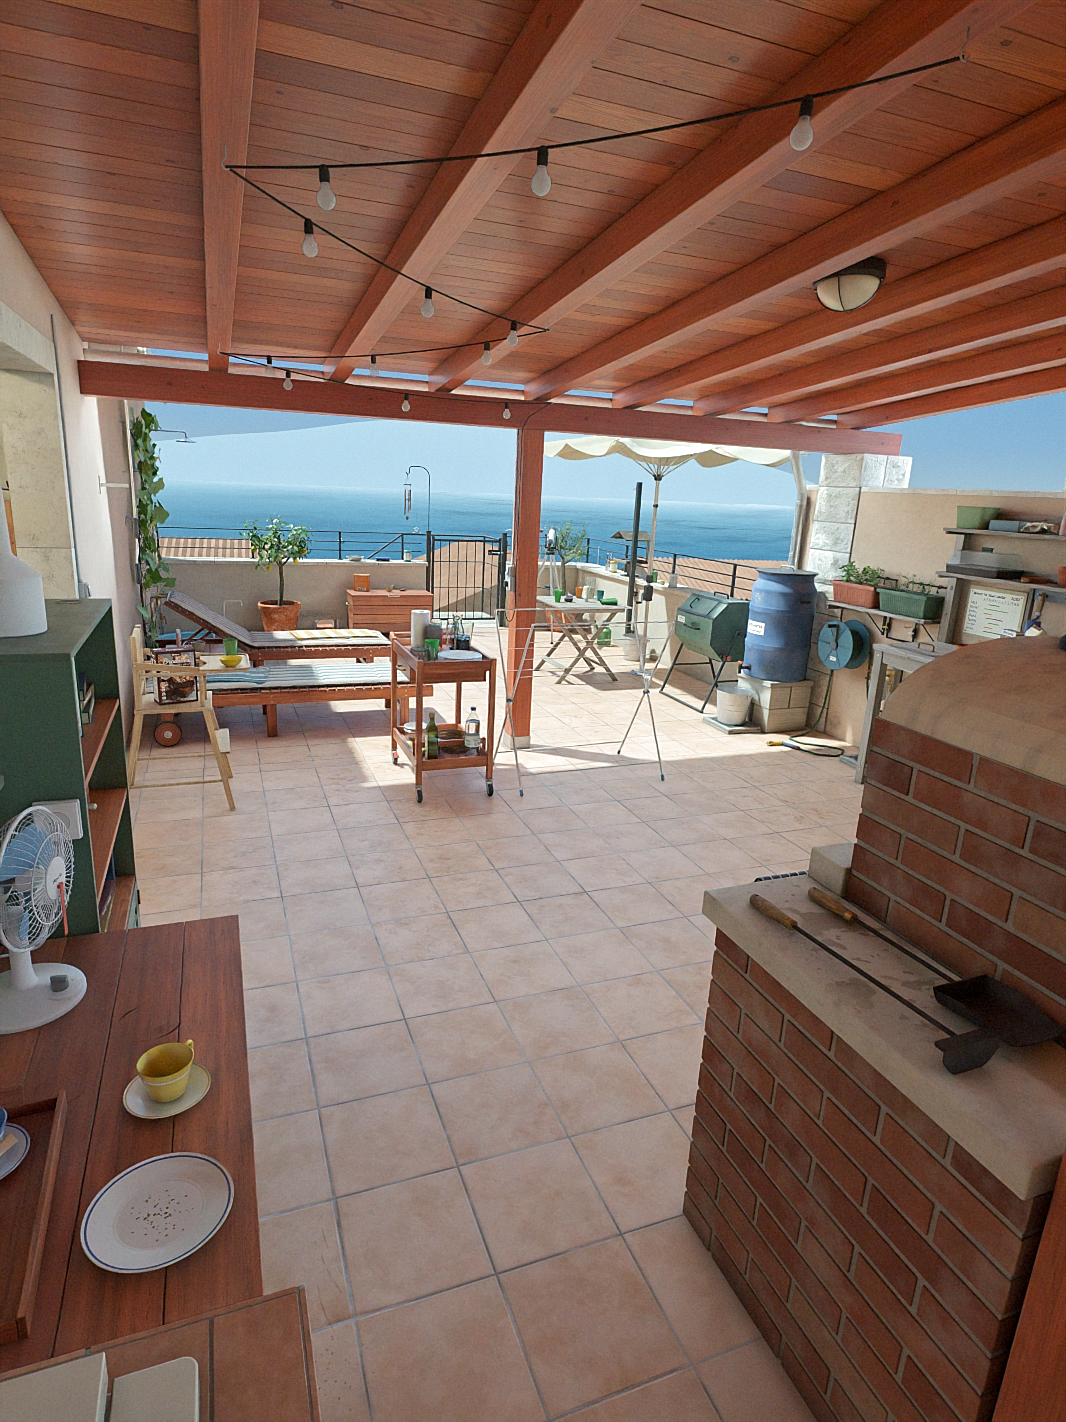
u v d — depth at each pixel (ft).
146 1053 4.465
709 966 10.172
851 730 19.786
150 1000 5.266
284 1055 8.244
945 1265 4.170
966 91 6.161
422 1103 7.699
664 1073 8.257
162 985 5.424
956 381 14.301
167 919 10.625
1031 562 15.204
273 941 10.245
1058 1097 4.043
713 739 19.652
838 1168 4.882
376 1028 8.718
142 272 10.497
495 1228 6.442
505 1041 8.615
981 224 8.571
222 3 4.717
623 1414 5.189
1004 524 15.025
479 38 5.627
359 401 15.077
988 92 6.169
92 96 6.427
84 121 6.805
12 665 5.402
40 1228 3.537
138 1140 4.166
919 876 5.370
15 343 8.876
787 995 5.249
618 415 16.965
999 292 10.709
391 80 6.142
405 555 31.598
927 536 17.385
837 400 17.015
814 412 17.676
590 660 25.953
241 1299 3.391
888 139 6.877
